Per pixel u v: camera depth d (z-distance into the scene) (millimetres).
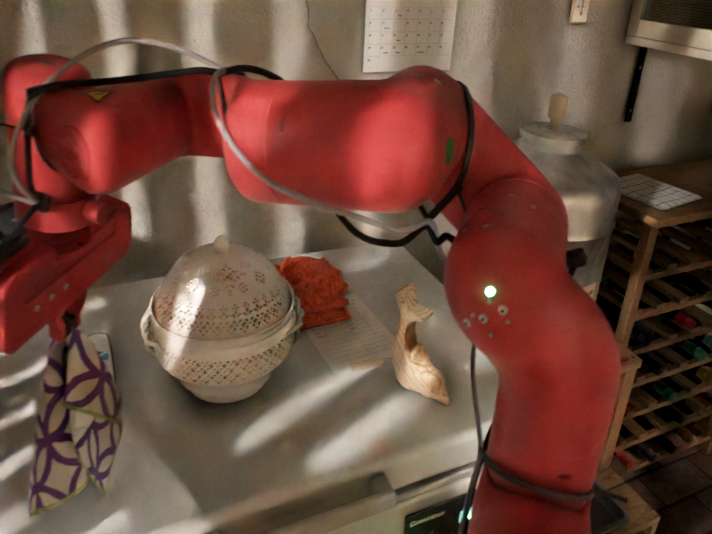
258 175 411
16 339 544
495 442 456
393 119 382
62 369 657
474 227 398
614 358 380
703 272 1837
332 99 402
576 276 1335
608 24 1594
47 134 480
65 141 464
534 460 424
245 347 816
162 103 517
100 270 653
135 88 505
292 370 968
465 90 463
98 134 457
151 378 932
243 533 743
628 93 1713
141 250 1277
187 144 558
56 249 575
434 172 395
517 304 357
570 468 419
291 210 1394
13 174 485
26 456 782
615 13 1588
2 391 888
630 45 1656
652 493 1969
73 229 559
